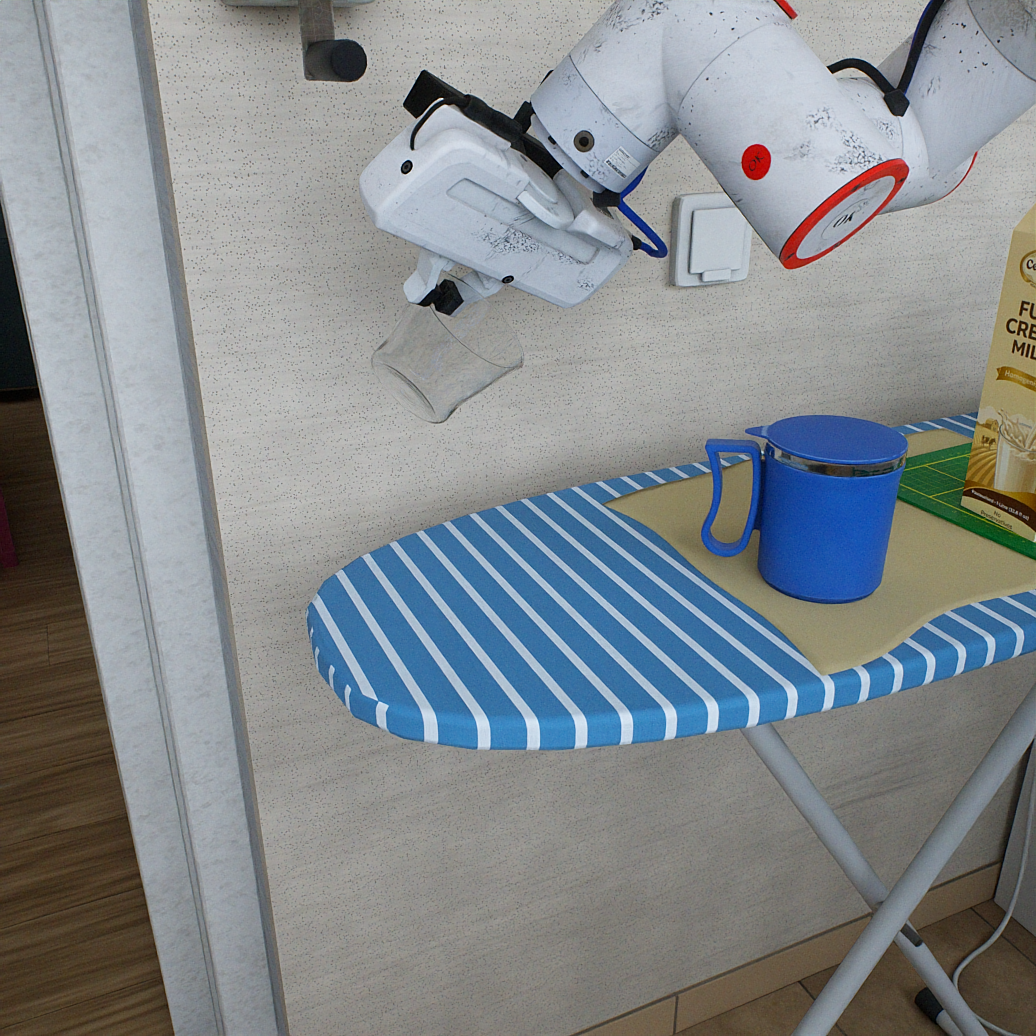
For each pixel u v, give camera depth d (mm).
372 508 893
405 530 916
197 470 920
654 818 1201
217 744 1033
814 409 1064
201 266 759
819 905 1411
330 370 830
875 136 521
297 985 1066
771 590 669
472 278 696
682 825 1227
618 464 986
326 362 826
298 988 1068
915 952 1062
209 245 756
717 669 584
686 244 911
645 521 770
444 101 554
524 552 724
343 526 888
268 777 954
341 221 789
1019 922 1538
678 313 950
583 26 811
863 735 1308
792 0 878
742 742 1215
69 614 2418
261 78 728
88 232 810
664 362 964
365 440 866
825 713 1260
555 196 639
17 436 3571
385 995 1126
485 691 565
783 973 1421
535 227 648
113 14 761
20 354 3828
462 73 785
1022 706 916
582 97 575
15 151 860
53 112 863
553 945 1211
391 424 871
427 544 737
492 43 786
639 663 590
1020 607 648
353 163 777
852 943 1466
